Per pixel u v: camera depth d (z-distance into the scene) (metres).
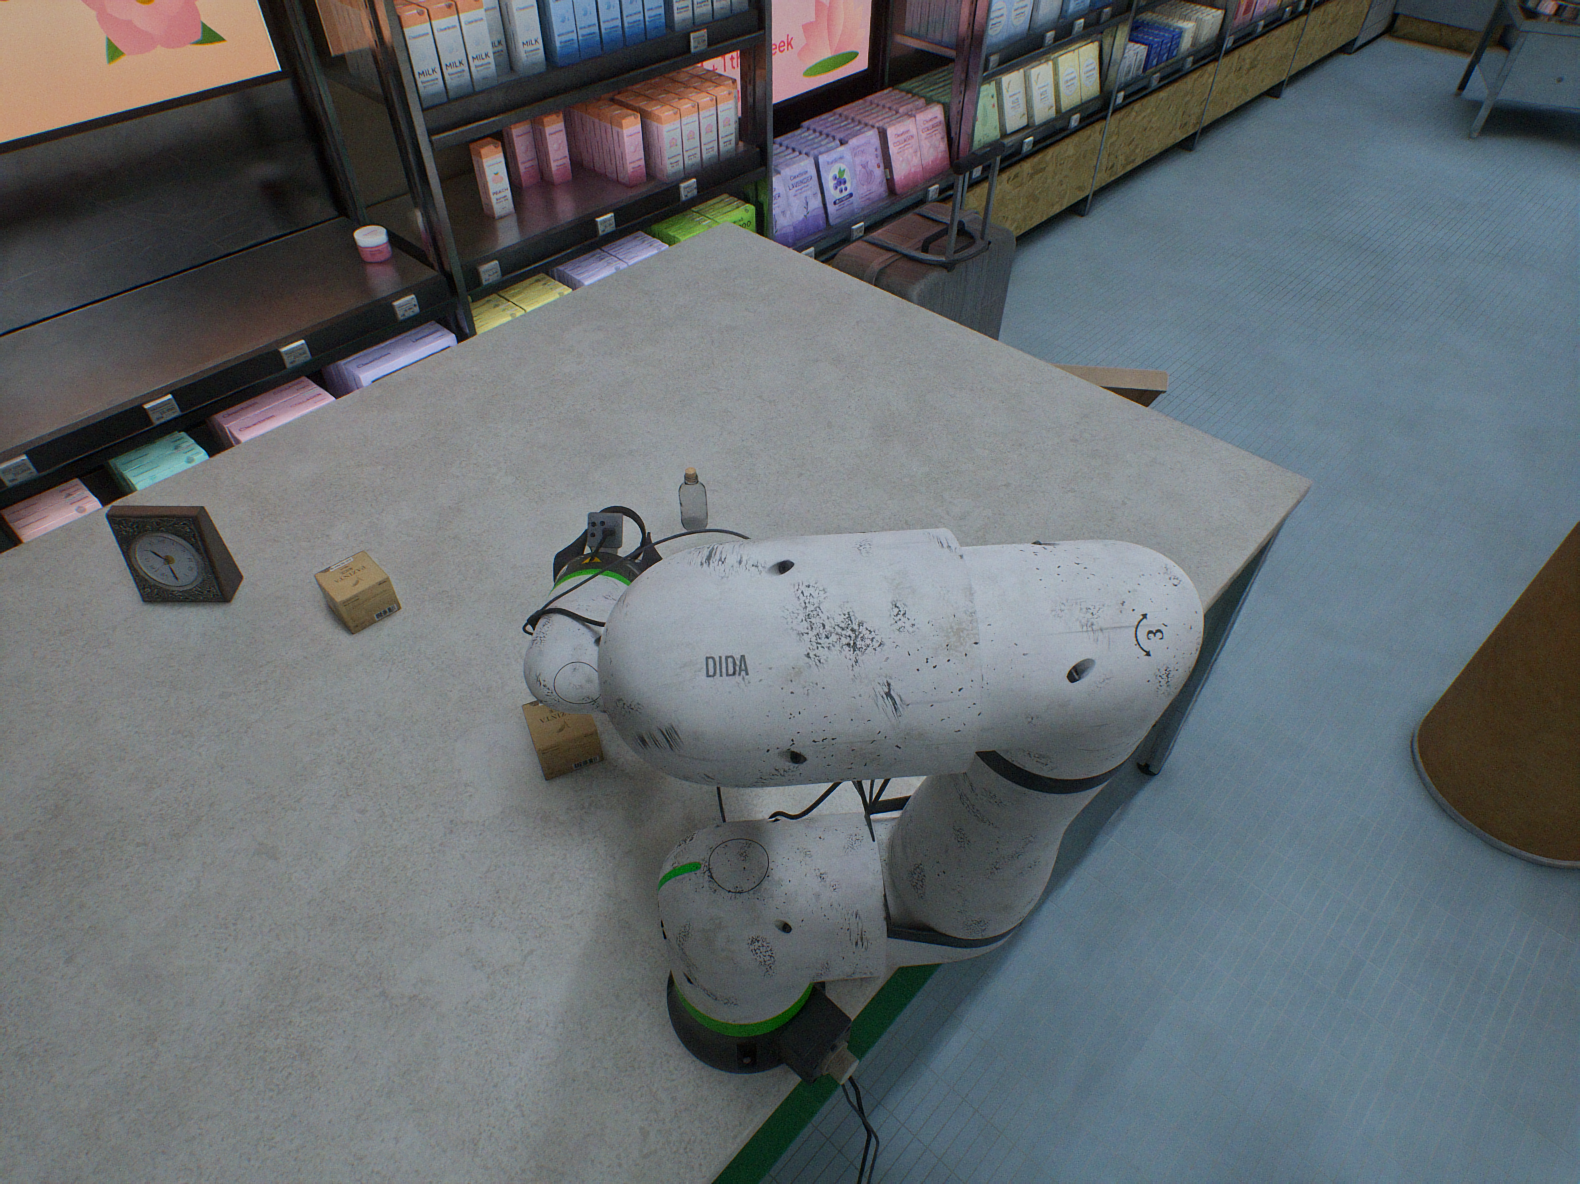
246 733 1.178
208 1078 0.909
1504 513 2.675
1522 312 3.419
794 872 0.783
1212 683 2.250
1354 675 2.271
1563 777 1.796
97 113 1.716
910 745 0.451
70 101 1.681
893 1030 1.704
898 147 2.935
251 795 1.118
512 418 1.622
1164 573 0.467
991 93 3.201
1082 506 1.485
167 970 0.978
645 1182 0.854
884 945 0.781
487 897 1.036
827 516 1.462
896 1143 1.581
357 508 1.462
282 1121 0.884
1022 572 0.466
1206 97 4.183
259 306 1.884
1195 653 0.468
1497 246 3.759
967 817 0.623
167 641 1.277
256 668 1.247
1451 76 5.059
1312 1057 1.681
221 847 1.073
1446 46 5.360
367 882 1.046
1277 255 3.688
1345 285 3.536
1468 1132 1.603
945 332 1.823
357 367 1.976
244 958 0.987
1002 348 1.787
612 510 1.172
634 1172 0.859
